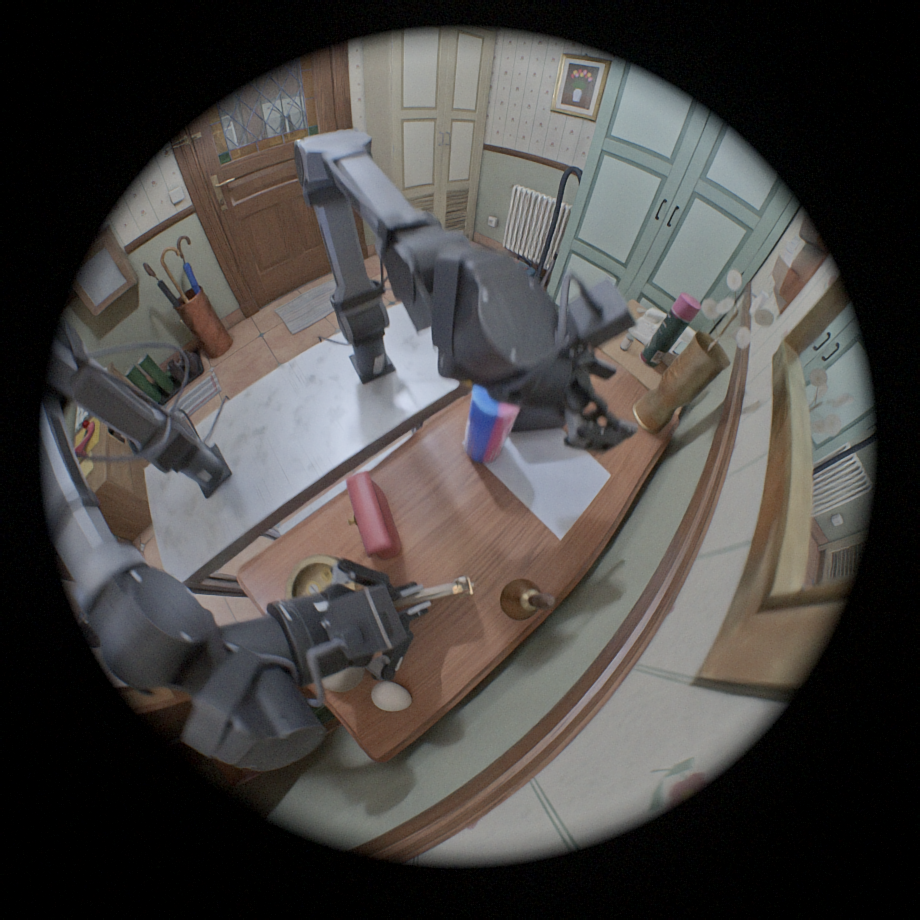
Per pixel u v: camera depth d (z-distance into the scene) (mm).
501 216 2096
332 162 188
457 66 931
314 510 1076
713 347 399
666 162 706
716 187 627
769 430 231
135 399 237
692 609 179
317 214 315
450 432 521
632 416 574
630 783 81
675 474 458
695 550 235
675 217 866
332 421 516
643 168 807
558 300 1742
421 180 1654
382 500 402
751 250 682
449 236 190
